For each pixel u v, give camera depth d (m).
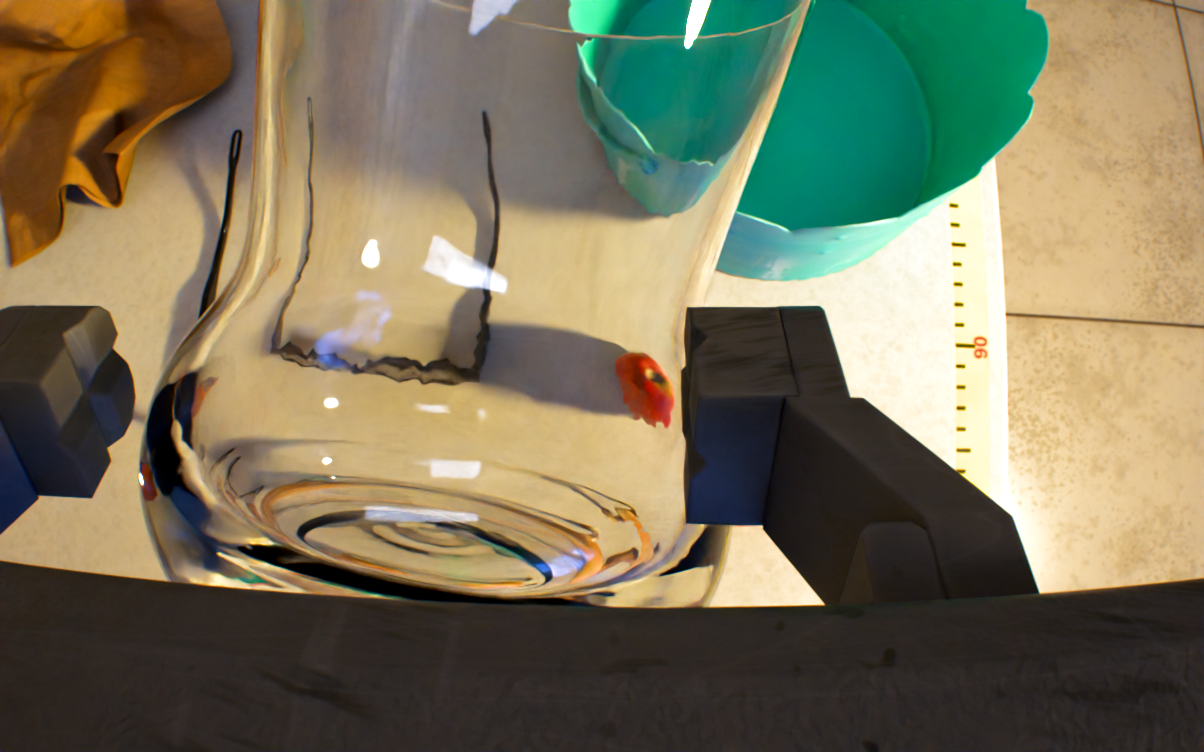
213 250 0.445
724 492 0.095
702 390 0.087
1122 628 0.053
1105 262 1.243
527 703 0.051
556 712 0.051
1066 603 0.056
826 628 0.056
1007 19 0.349
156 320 0.441
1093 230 1.250
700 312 0.097
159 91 0.458
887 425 0.082
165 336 0.440
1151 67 1.285
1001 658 0.052
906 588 0.067
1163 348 1.223
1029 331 1.232
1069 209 1.255
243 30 0.462
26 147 0.452
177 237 0.447
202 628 0.055
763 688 0.052
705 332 0.094
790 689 0.051
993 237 0.436
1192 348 1.221
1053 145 1.269
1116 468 1.201
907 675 0.052
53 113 0.458
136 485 0.430
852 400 0.086
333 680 0.052
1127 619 0.054
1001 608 0.056
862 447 0.080
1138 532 1.187
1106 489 1.198
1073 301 1.236
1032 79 0.325
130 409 0.109
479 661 0.053
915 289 0.434
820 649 0.054
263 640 0.054
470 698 0.051
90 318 0.099
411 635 0.055
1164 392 1.214
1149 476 1.198
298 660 0.053
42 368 0.090
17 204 0.450
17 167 0.453
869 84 0.445
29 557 0.426
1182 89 1.279
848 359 0.430
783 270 0.403
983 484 0.420
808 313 0.097
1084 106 1.277
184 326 0.440
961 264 0.434
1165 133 1.269
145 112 0.456
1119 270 1.240
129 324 0.442
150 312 0.442
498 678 0.052
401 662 0.053
